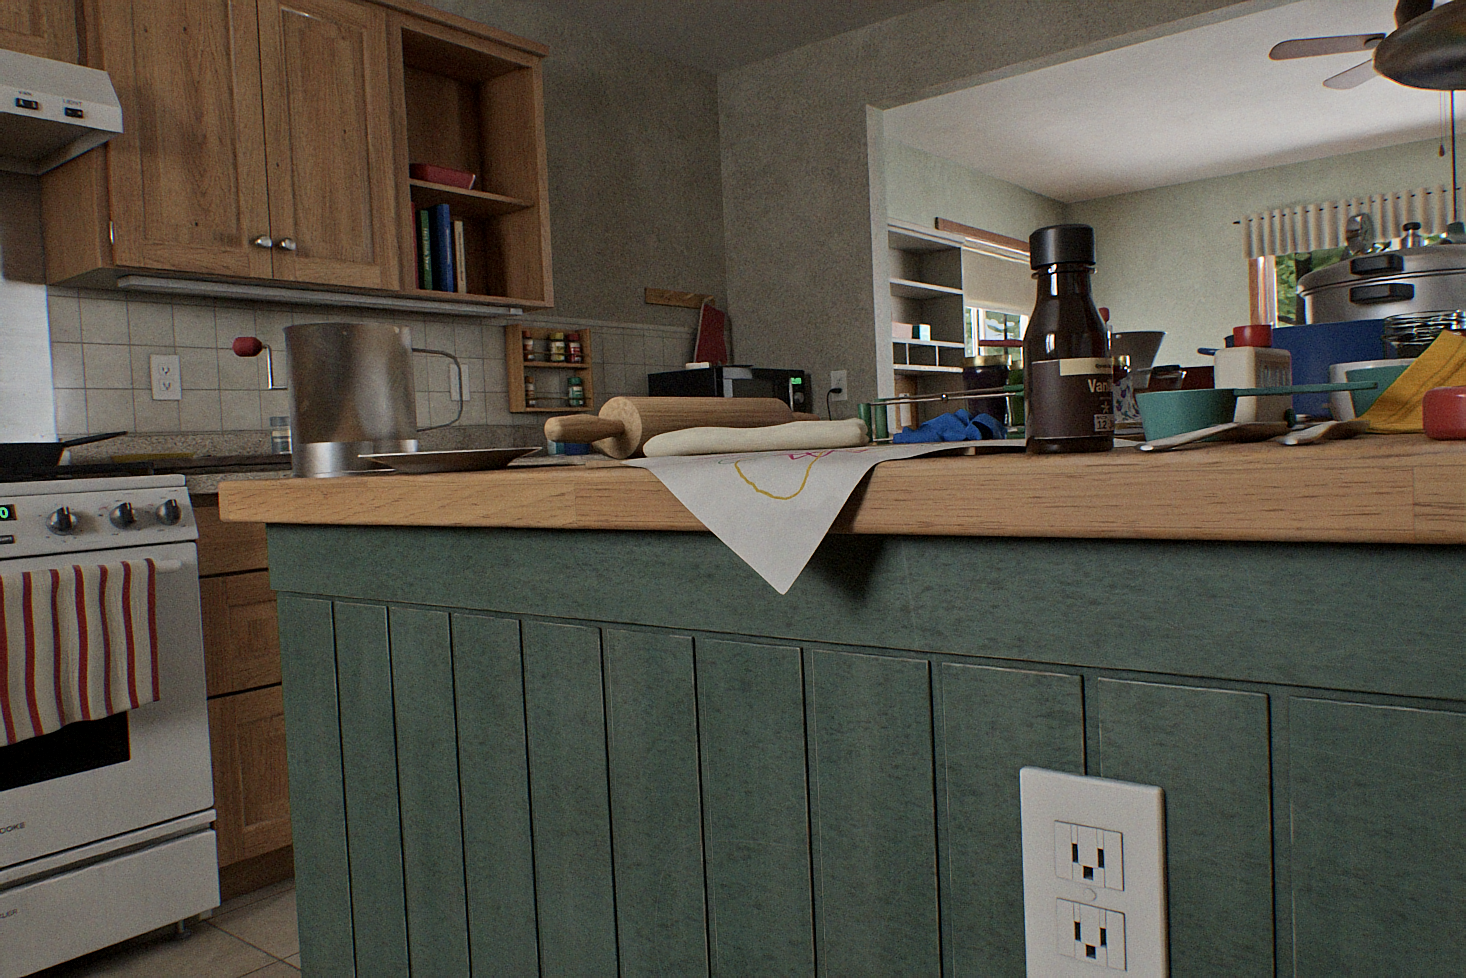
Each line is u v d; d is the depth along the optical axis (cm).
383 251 284.7
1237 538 45.0
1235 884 48.8
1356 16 410.8
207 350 280.1
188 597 209.5
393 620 88.9
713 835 68.3
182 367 275.1
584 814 75.8
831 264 415.3
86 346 257.6
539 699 78.0
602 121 393.2
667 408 104.7
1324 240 630.7
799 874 64.3
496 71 336.1
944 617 56.9
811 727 63.4
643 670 71.3
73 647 187.3
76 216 239.2
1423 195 597.9
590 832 75.5
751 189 436.9
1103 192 702.0
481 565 80.8
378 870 92.6
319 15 271.2
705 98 438.6
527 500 72.7
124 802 199.9
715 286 442.2
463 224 343.7
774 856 65.4
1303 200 641.9
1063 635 52.9
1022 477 50.6
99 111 217.5
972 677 56.4
